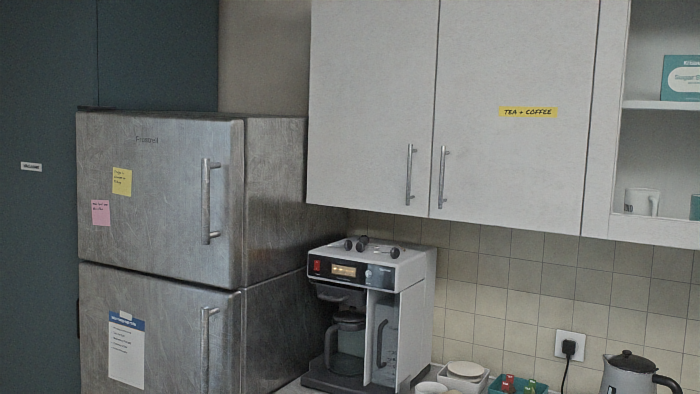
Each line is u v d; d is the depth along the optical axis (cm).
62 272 213.1
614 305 186.4
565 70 155.6
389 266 178.1
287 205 188.1
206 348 167.4
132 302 186.9
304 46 229.1
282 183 184.8
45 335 220.7
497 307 203.3
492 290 203.6
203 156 168.6
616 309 186.2
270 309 185.4
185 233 174.3
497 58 163.2
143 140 178.4
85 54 197.7
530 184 162.3
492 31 163.1
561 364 195.4
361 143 184.2
